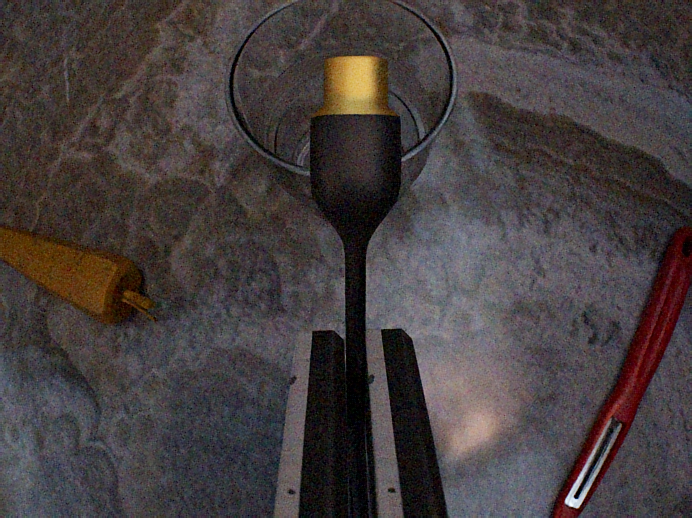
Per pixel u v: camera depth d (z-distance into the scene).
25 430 0.223
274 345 0.230
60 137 0.264
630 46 0.264
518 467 0.212
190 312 0.236
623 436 0.205
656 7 0.273
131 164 0.257
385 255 0.239
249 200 0.248
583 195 0.242
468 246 0.238
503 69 0.261
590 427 0.214
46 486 0.216
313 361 0.086
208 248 0.243
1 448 0.221
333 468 0.065
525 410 0.218
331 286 0.236
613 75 0.259
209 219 0.247
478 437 0.216
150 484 0.216
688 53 0.263
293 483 0.062
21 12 0.296
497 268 0.235
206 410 0.224
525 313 0.229
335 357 0.088
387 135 0.076
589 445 0.206
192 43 0.274
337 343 0.092
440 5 0.274
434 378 0.224
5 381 0.230
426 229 0.241
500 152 0.249
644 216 0.238
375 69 0.077
